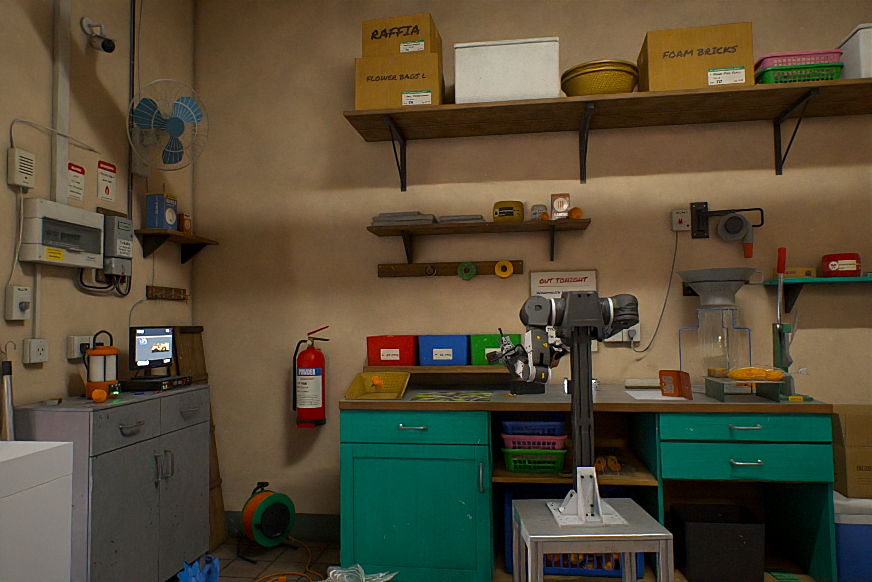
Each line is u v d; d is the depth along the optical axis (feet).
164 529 8.460
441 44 10.558
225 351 11.216
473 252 10.655
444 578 8.217
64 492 4.010
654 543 6.367
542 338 6.924
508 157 10.652
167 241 10.609
